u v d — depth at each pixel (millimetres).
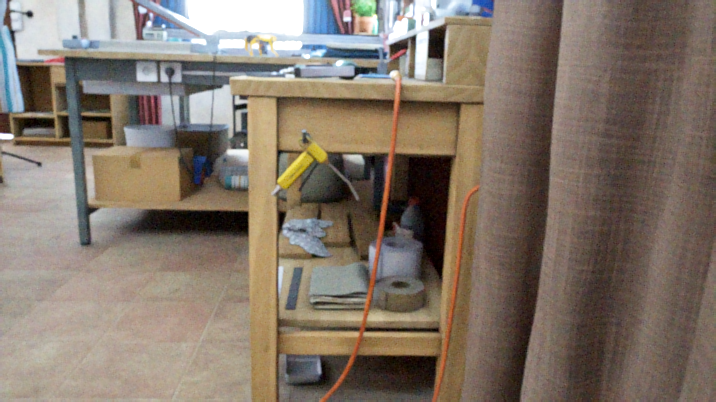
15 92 4182
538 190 865
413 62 1713
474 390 975
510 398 955
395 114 1153
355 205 2775
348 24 5438
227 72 2456
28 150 5190
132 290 2138
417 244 1635
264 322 1283
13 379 1525
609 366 664
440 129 1214
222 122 5875
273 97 1165
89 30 5509
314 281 1505
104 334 1793
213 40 2550
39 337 1757
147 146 2998
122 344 1732
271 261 1249
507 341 915
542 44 793
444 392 1347
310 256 1770
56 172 4254
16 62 5216
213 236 2831
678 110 561
